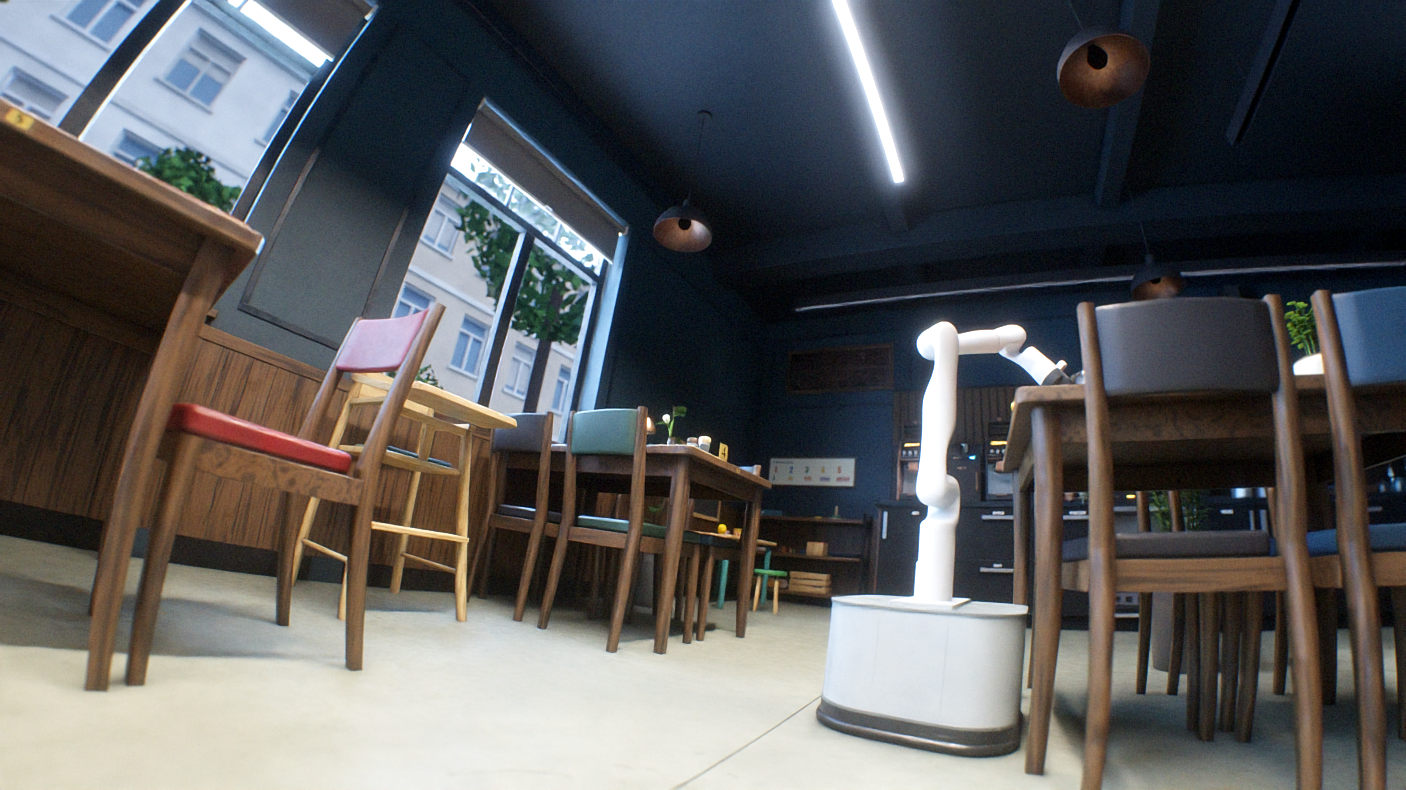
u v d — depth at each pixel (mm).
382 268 1919
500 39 2400
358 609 890
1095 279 3401
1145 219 2803
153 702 456
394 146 1934
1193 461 1154
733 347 4852
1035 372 1347
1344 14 1283
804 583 4255
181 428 592
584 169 3074
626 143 3391
